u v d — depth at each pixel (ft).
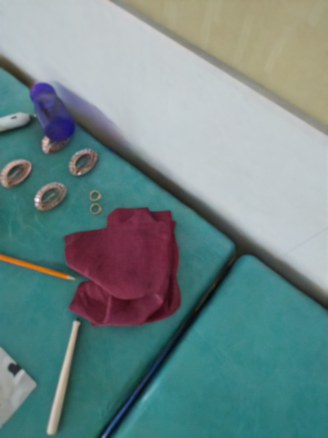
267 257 2.141
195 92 1.370
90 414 1.644
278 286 1.912
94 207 2.055
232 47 1.107
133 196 2.096
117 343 1.769
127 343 1.771
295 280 2.122
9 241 1.951
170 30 1.236
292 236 1.730
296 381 1.723
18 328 1.775
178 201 2.112
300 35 0.923
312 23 0.877
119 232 1.955
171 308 1.829
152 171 2.334
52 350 1.742
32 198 2.060
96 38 1.550
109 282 1.803
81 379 1.699
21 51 2.265
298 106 1.110
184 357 1.753
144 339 1.782
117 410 1.690
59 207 2.045
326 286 1.901
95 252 1.911
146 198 2.095
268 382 1.717
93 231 1.985
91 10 1.416
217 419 1.647
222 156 1.597
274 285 1.914
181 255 1.963
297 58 0.981
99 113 2.183
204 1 1.045
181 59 1.276
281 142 1.256
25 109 2.316
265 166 1.433
